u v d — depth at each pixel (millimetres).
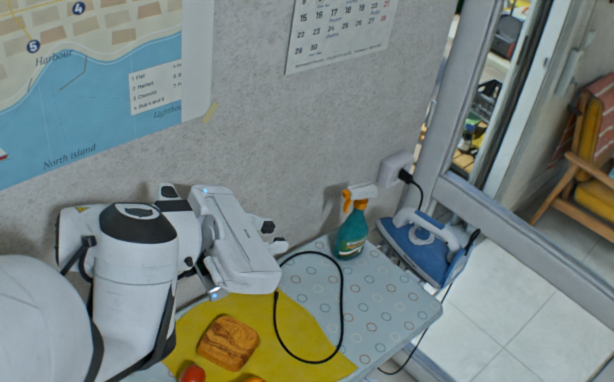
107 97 797
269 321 1194
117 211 572
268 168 1177
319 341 1169
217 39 880
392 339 1196
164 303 576
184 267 695
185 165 1000
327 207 1446
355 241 1328
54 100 734
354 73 1188
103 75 769
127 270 547
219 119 992
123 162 894
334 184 1402
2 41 626
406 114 1449
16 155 738
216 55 899
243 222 768
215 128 999
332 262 1358
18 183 766
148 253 552
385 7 1117
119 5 720
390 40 1207
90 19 701
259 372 1090
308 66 1065
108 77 777
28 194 791
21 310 313
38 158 769
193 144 984
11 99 683
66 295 367
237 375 1077
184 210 695
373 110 1327
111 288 551
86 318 391
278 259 1346
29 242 842
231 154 1070
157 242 558
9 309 305
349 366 1127
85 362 399
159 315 572
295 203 1329
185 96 904
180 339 1125
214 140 1015
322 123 1215
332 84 1159
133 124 861
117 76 788
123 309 552
